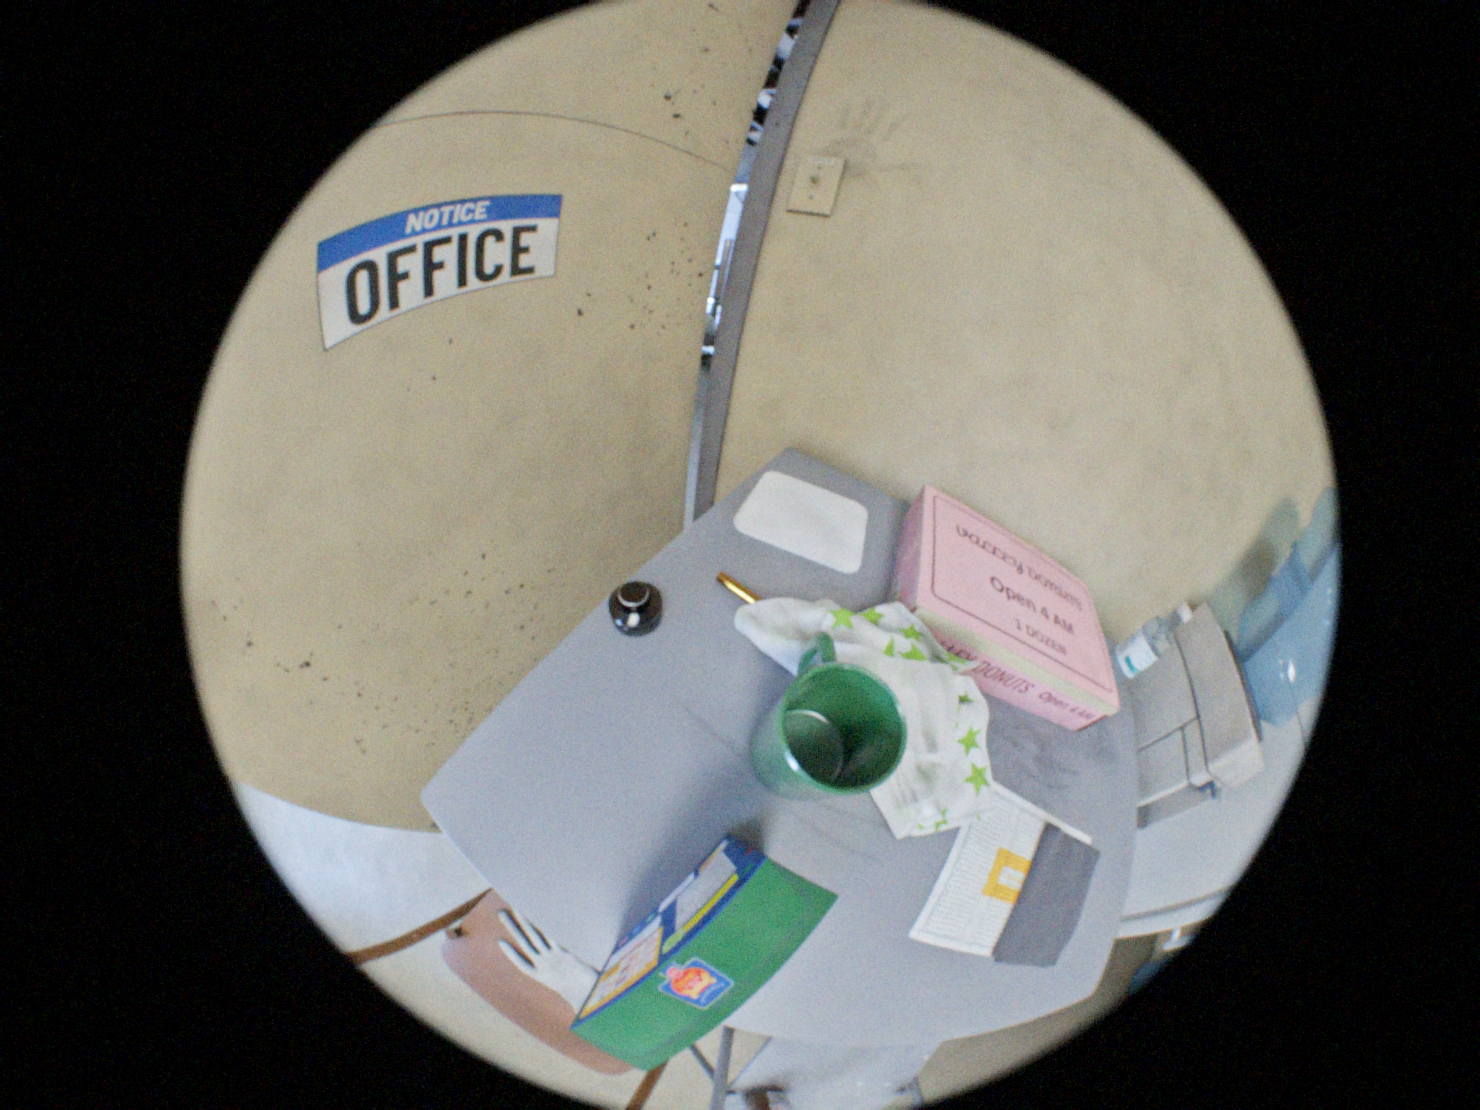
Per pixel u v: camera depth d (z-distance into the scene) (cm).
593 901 12.0
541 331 25.7
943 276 30.3
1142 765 22.2
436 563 26.6
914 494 53.2
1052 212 14.5
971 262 26.8
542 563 44.7
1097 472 32.7
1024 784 22.4
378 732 19.5
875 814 20.5
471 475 27.2
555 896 11.3
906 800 20.1
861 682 20.3
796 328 45.6
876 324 39.6
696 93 11.3
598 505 51.1
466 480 26.9
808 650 24.4
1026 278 23.9
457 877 31.7
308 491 8.8
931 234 26.8
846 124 17.8
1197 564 23.8
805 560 39.0
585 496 47.2
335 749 11.5
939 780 21.3
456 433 23.1
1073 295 21.1
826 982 9.2
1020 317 28.0
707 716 24.5
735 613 32.0
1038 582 34.7
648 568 33.4
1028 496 42.0
